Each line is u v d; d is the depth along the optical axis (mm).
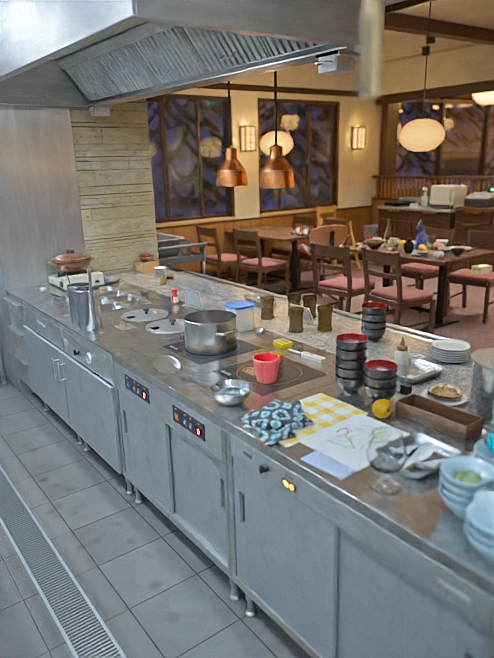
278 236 6744
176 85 2937
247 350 2593
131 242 4486
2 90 3622
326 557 1612
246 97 7216
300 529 1688
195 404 2058
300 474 1626
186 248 5034
